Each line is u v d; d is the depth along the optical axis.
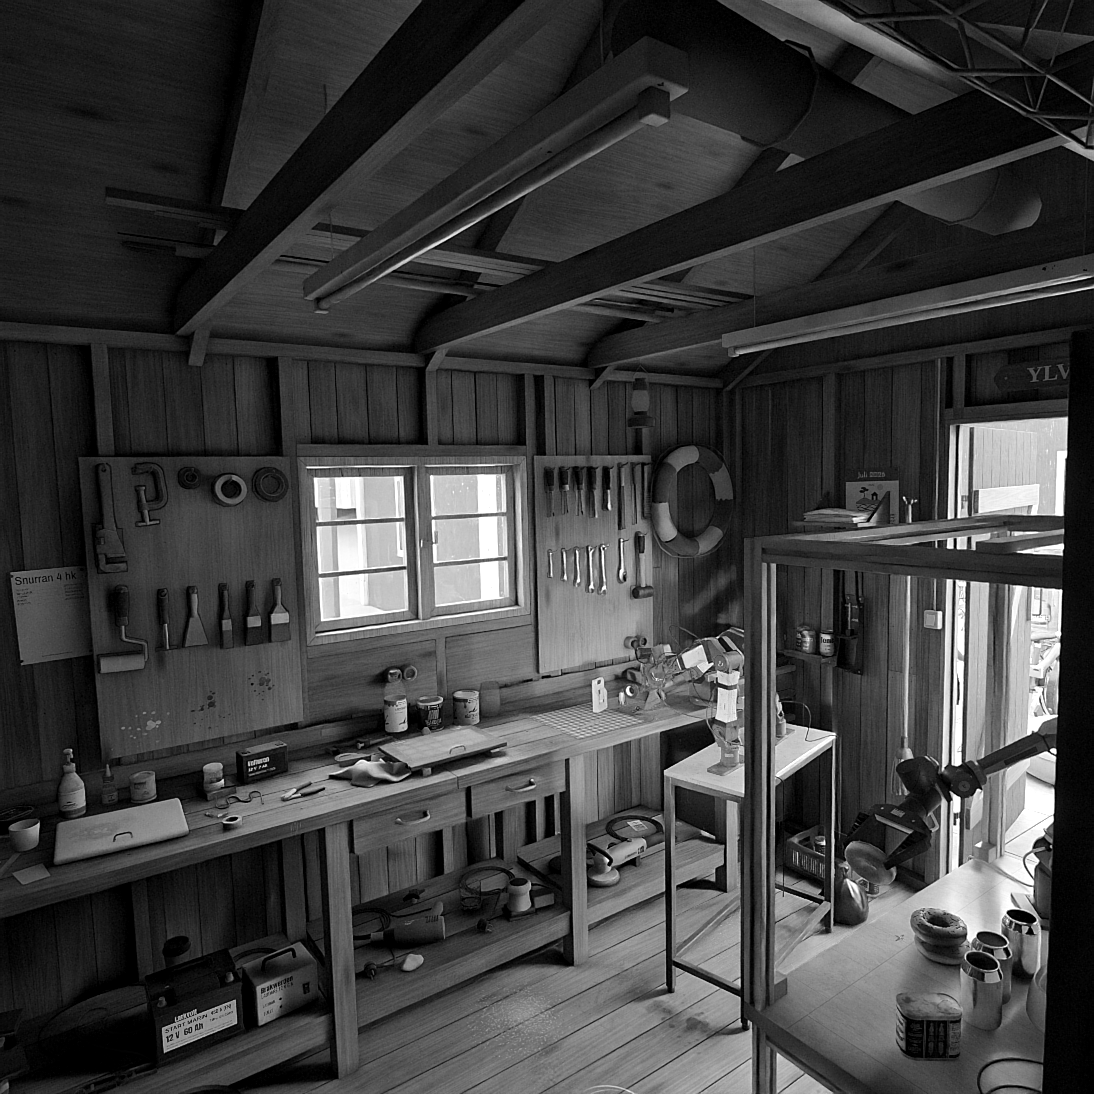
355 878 3.039
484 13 0.867
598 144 0.985
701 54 1.203
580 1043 2.500
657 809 3.787
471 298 2.738
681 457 3.746
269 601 2.723
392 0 1.835
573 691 3.480
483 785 2.618
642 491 3.716
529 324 3.153
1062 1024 0.500
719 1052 2.446
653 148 2.514
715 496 3.999
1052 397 2.843
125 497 2.444
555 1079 2.352
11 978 2.400
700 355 3.824
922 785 1.649
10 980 2.391
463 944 2.684
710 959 2.920
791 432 3.799
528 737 2.874
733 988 2.554
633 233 1.939
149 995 2.181
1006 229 2.050
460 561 3.244
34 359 2.333
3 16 1.611
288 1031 2.277
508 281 2.875
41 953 2.433
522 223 2.488
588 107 0.954
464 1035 2.548
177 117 1.923
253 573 2.686
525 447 3.328
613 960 2.928
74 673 2.444
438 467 3.153
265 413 2.739
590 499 3.534
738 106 1.321
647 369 3.782
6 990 2.385
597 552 3.576
